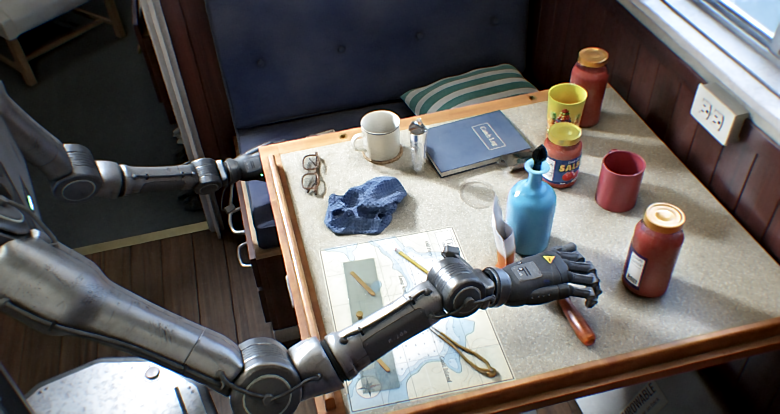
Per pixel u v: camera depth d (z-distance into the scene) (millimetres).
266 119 2179
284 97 2148
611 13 1766
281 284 2045
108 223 2642
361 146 1686
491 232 1457
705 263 1368
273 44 2051
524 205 1319
